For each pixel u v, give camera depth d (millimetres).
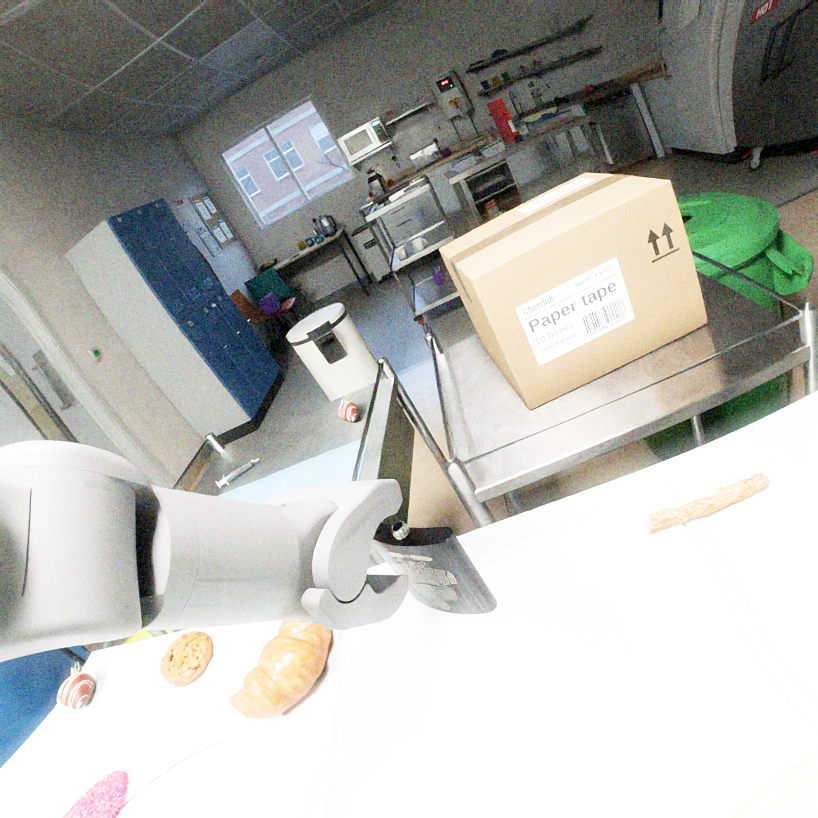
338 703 417
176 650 538
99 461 170
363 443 707
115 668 596
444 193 5087
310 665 427
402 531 400
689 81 3575
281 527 252
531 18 4617
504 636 400
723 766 253
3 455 150
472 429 676
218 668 518
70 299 2905
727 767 252
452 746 340
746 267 1056
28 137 3058
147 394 3340
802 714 258
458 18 4626
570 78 4946
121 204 3779
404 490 829
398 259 3512
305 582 260
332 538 269
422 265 5529
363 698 411
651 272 576
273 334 5633
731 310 615
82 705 545
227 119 5146
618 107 4555
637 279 578
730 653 295
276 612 250
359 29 4678
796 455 392
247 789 370
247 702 422
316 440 890
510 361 609
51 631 134
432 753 341
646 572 386
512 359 608
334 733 391
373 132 4943
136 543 196
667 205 540
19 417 2346
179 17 2837
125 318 3192
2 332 2415
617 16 4613
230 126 5192
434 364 815
